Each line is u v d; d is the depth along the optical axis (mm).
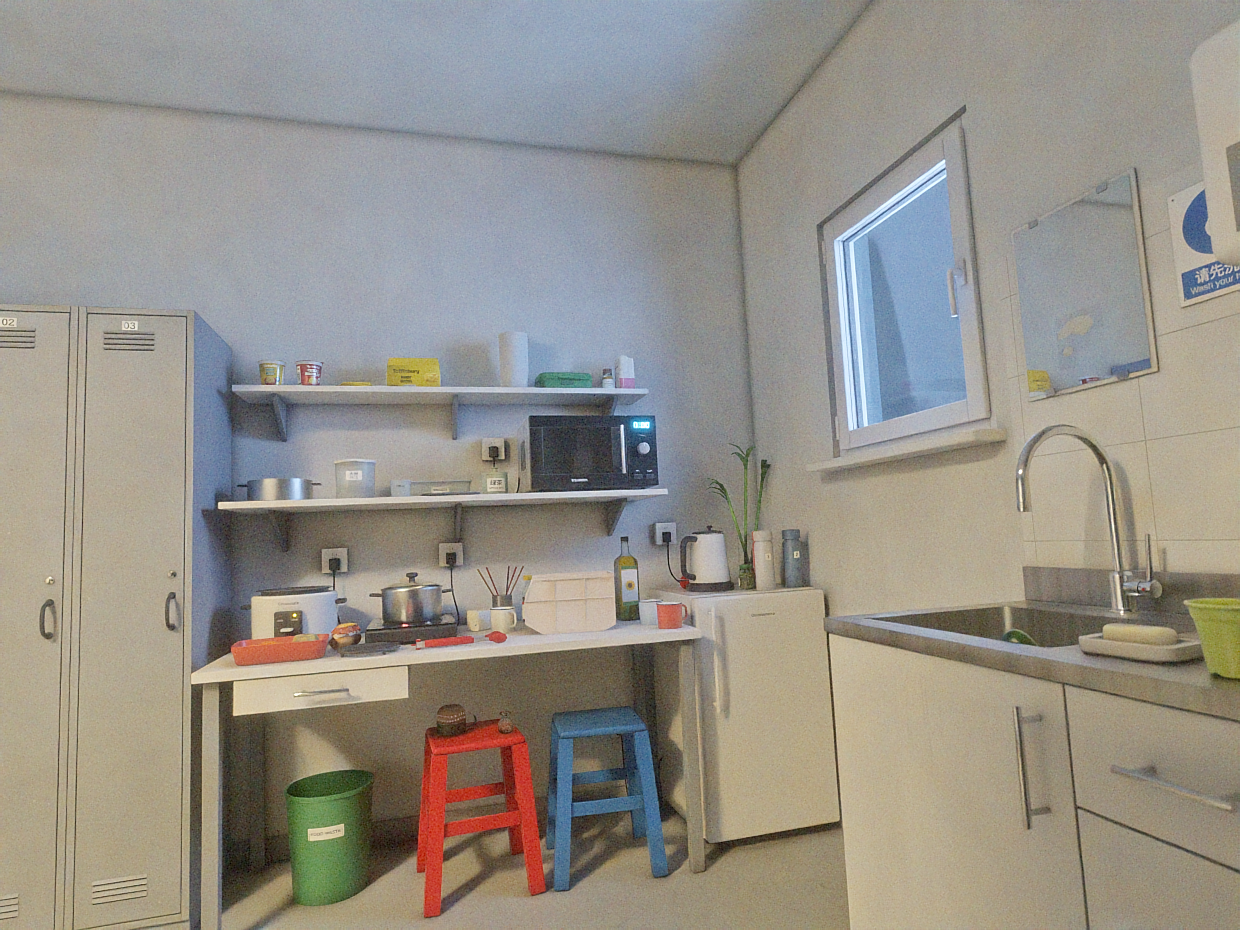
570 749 2266
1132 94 1470
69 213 2546
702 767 2418
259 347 2668
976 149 1882
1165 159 1408
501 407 2886
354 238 2800
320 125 2809
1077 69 1591
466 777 2707
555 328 2979
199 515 2200
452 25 2310
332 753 2593
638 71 2583
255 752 2467
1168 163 1403
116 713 2032
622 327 3059
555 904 2115
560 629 2393
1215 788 816
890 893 1395
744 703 2457
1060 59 1632
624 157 3143
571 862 2384
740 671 2465
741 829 2408
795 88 2728
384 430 2756
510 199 2985
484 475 2549
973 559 1921
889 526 2264
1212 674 869
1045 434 1420
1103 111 1533
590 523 2934
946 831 1241
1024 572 1742
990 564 1864
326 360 2726
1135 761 907
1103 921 955
